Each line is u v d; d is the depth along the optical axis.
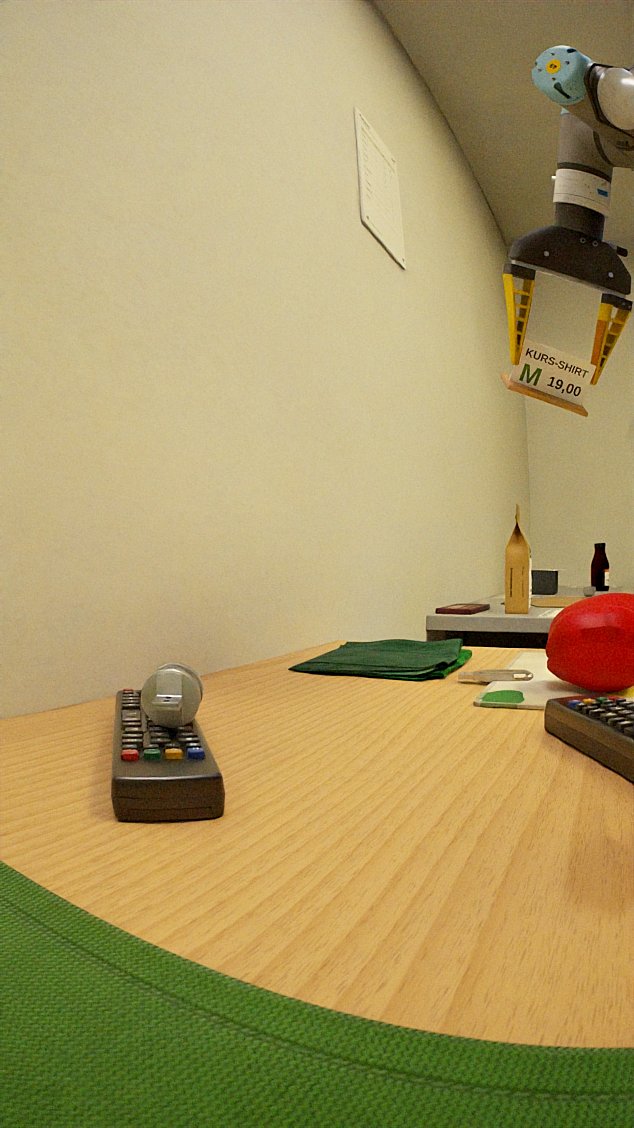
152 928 0.142
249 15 0.579
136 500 0.473
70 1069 0.074
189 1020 0.097
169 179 0.483
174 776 0.223
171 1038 0.090
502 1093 0.068
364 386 0.891
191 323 0.528
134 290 0.459
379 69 1.073
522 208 2.259
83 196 0.394
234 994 0.108
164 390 0.500
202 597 0.550
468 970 0.120
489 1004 0.104
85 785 0.253
